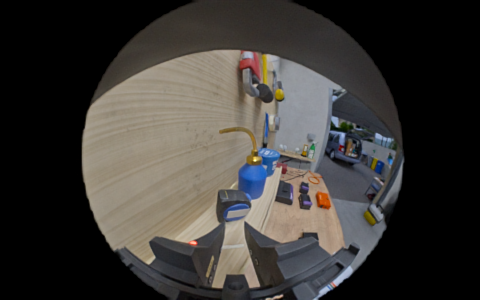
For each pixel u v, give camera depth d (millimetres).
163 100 70
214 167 185
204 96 121
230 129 106
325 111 926
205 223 148
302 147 1271
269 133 661
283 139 1387
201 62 89
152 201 74
